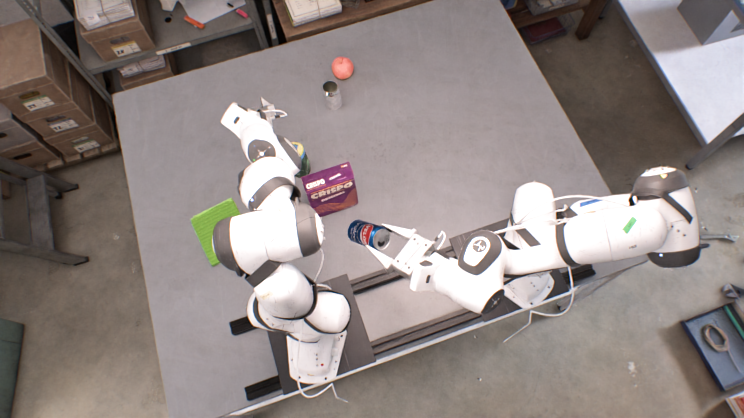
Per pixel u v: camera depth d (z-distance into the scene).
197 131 1.938
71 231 2.706
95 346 2.475
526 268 1.200
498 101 1.953
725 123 2.583
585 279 1.683
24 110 2.388
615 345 2.411
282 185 1.026
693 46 2.768
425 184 1.829
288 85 2.007
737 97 2.639
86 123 2.605
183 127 1.947
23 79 2.241
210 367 1.609
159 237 1.780
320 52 2.064
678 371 2.360
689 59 2.736
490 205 1.791
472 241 1.145
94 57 2.512
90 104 2.650
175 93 2.007
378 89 1.988
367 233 1.308
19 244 2.298
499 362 2.396
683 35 2.797
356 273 1.711
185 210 1.816
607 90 2.949
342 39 2.086
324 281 1.656
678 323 2.441
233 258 0.984
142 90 2.017
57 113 2.473
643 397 2.321
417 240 1.249
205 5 2.619
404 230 1.293
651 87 2.949
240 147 1.907
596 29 3.117
